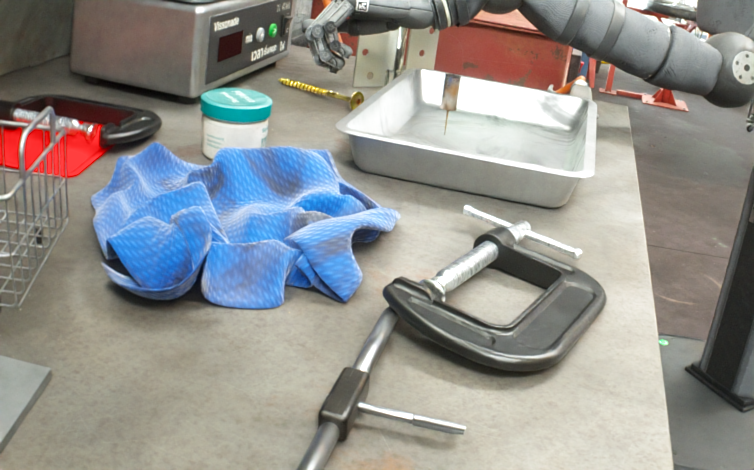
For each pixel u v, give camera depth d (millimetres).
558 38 925
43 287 380
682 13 5196
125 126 614
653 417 394
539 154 809
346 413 329
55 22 816
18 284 374
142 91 775
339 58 854
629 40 925
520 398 393
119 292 401
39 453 260
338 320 433
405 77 870
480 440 352
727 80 959
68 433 278
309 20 902
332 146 725
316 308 440
